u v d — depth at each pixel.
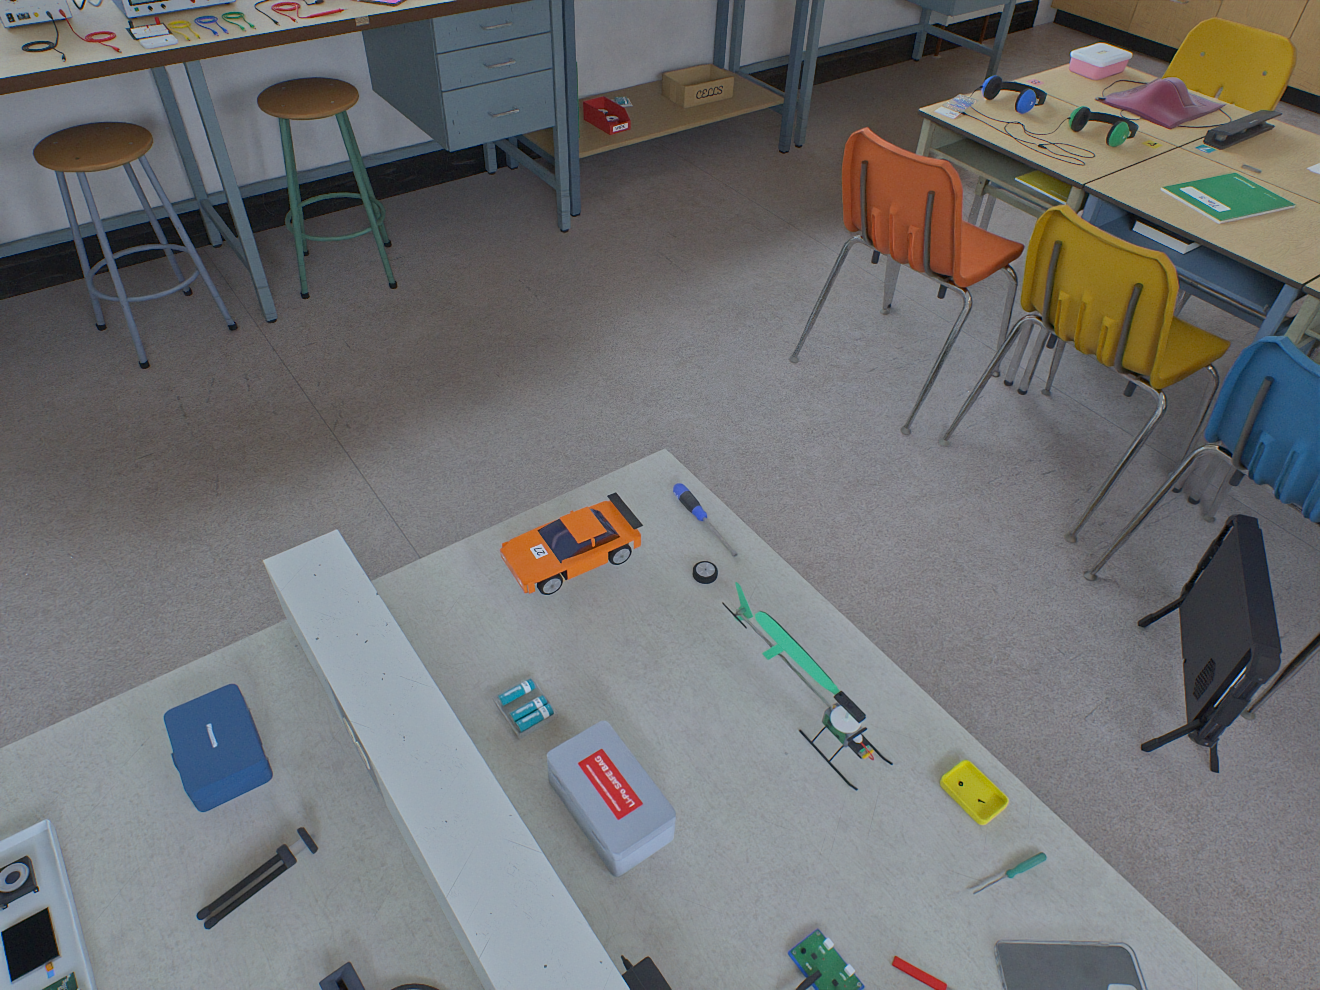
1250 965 1.710
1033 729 2.060
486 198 3.801
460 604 1.303
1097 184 2.467
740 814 1.088
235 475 2.576
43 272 3.196
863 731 1.118
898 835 1.075
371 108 3.544
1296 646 2.248
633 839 1.002
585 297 3.283
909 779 1.127
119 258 3.314
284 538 2.410
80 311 3.132
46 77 2.320
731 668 1.237
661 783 1.114
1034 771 1.985
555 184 3.511
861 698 1.209
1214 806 1.938
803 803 1.101
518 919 0.878
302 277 3.178
